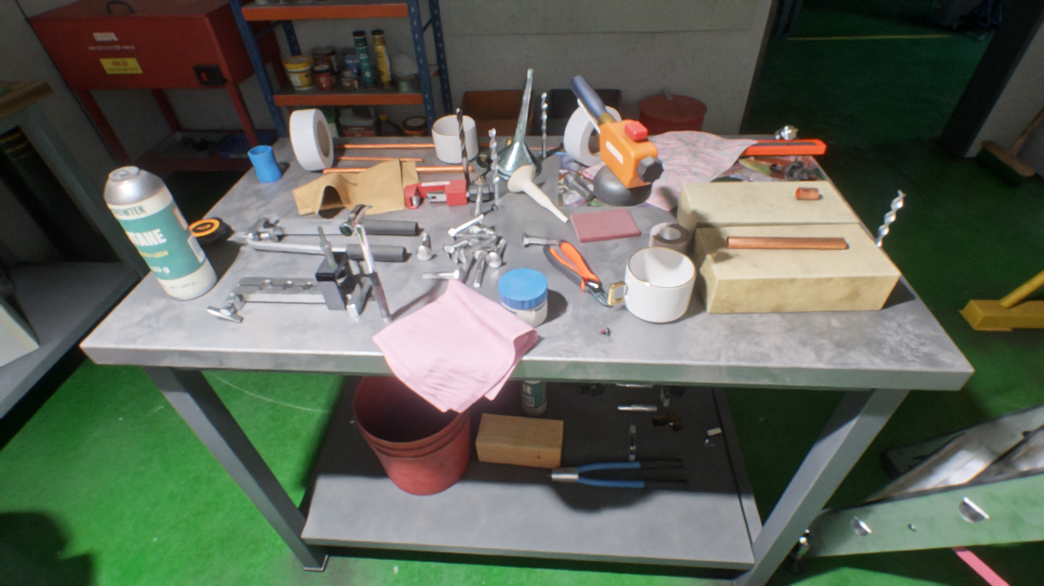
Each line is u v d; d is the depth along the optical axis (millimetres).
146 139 2728
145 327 717
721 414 1372
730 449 1294
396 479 1197
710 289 679
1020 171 2404
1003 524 781
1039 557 1238
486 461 1285
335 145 1114
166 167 2512
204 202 2661
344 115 2501
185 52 2107
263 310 734
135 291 778
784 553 1031
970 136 2635
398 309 725
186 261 725
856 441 762
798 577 1226
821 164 2713
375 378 1209
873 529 1011
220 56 2109
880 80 3563
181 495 1444
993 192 2448
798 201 776
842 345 643
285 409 1653
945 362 617
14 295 1861
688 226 792
